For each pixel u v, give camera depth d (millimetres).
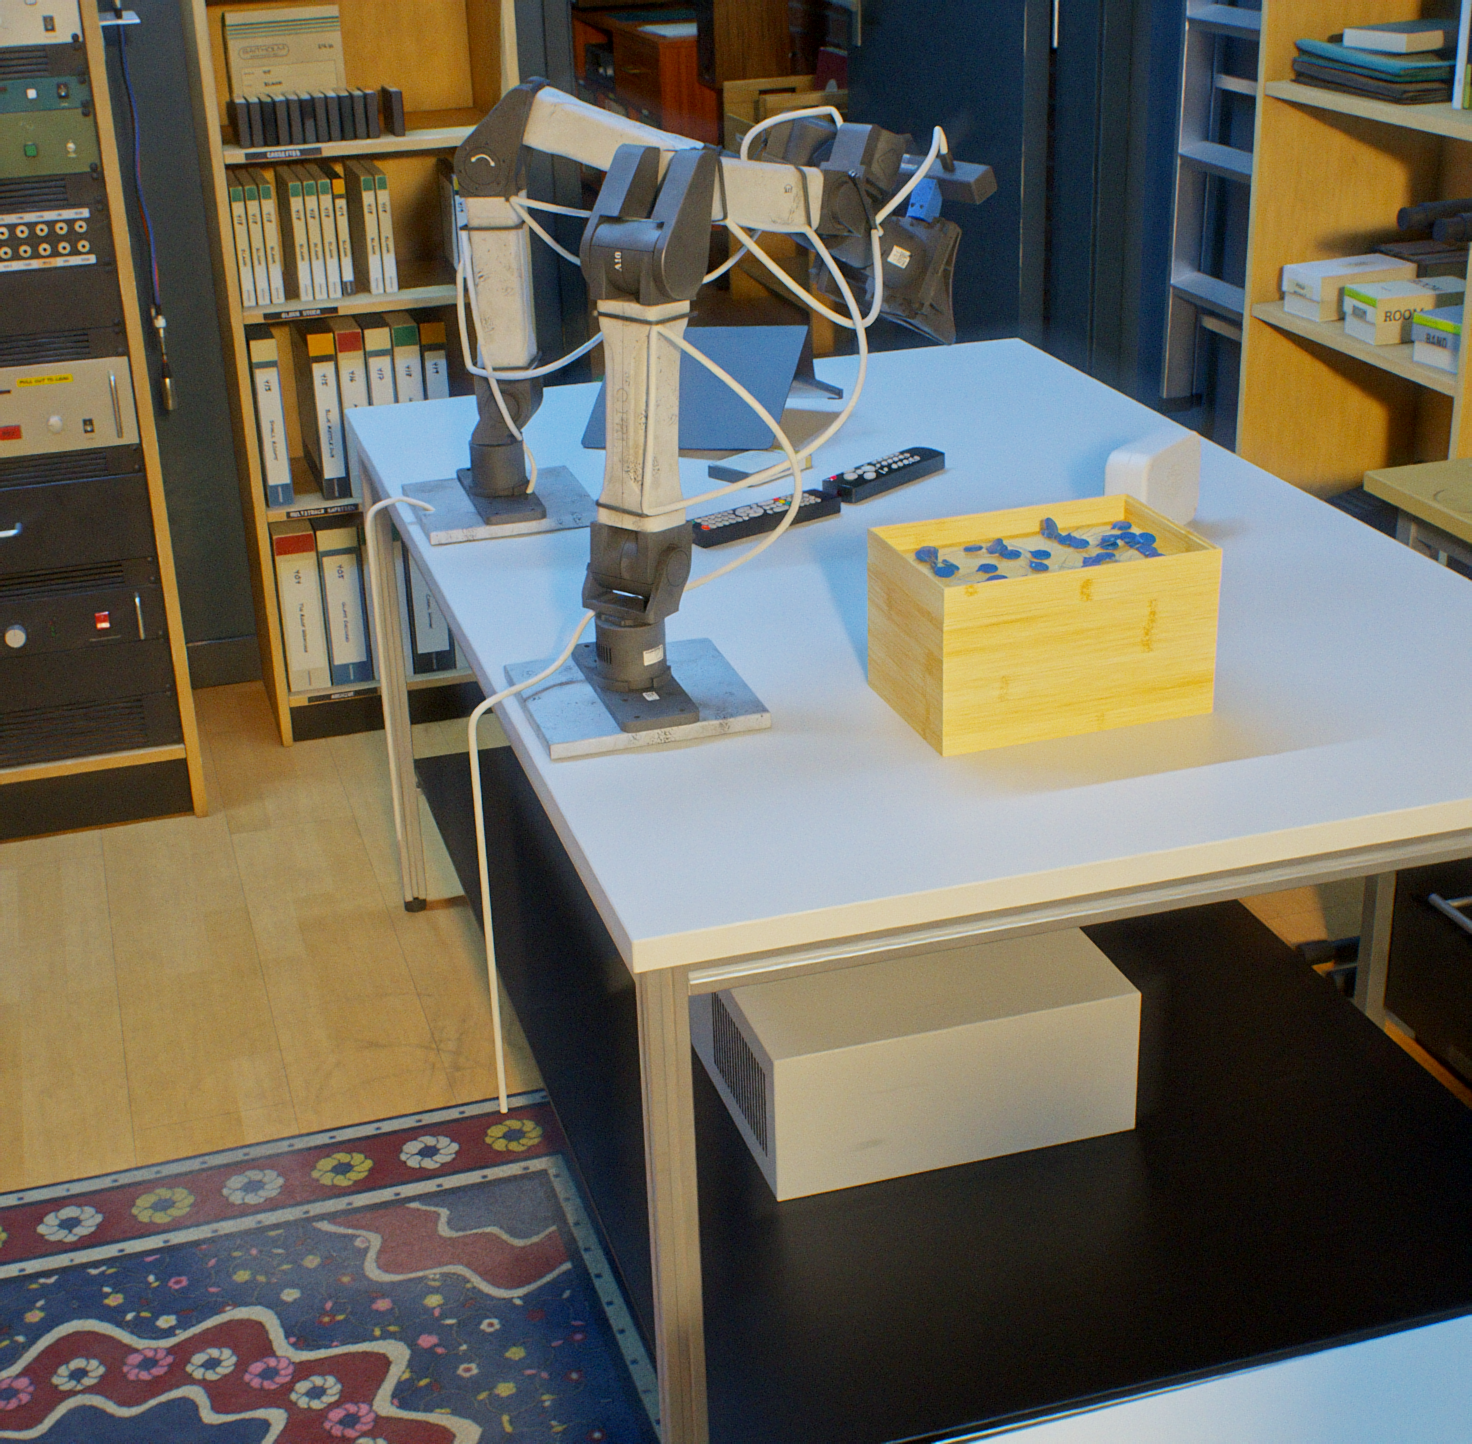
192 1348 2332
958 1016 2161
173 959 3124
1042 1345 1951
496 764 3146
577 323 4019
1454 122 2766
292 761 3748
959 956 2270
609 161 2334
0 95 3083
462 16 3748
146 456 3314
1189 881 1715
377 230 3577
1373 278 3182
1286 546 2324
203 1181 2612
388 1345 2326
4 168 3120
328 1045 2896
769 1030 2149
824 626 2152
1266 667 2017
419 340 3653
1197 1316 1980
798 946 1635
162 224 3756
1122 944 2607
